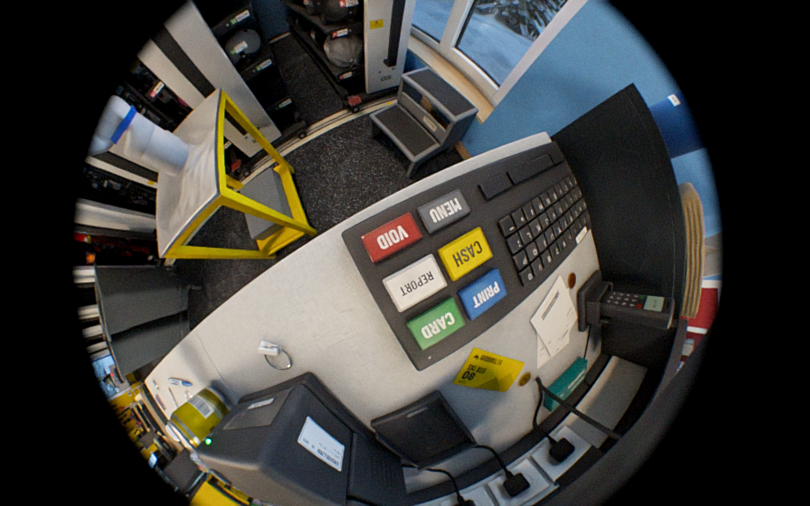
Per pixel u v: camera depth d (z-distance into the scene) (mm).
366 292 170
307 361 161
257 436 61
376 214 157
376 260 148
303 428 90
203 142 236
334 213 980
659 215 66
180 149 195
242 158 918
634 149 74
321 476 60
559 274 196
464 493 120
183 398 119
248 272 912
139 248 494
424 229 159
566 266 198
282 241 804
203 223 869
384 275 154
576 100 277
